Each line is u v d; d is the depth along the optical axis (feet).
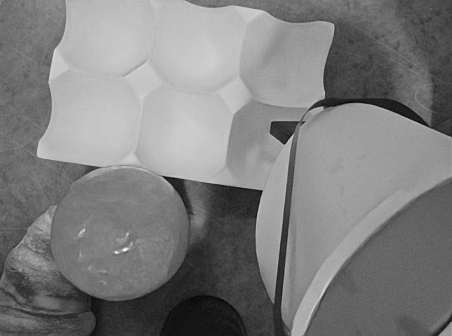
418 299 0.216
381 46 1.007
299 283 0.353
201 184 0.970
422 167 0.286
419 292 0.218
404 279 0.227
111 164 0.858
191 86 0.915
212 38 0.949
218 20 0.912
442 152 0.298
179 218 0.787
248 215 0.976
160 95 0.869
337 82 0.998
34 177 0.944
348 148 0.348
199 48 0.963
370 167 0.320
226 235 0.972
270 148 0.971
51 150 0.838
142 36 0.926
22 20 0.949
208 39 0.954
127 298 0.782
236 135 0.914
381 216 0.260
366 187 0.311
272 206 0.400
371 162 0.323
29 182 0.943
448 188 0.255
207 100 0.893
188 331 0.738
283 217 0.345
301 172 0.374
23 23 0.949
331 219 0.326
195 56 0.963
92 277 0.732
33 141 0.946
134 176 0.775
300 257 0.352
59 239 0.742
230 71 0.909
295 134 0.380
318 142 0.376
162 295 0.959
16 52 0.947
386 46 1.008
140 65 0.859
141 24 0.917
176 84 0.892
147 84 0.844
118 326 0.950
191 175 0.893
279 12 0.991
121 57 0.949
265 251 0.412
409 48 1.012
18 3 0.949
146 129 0.893
